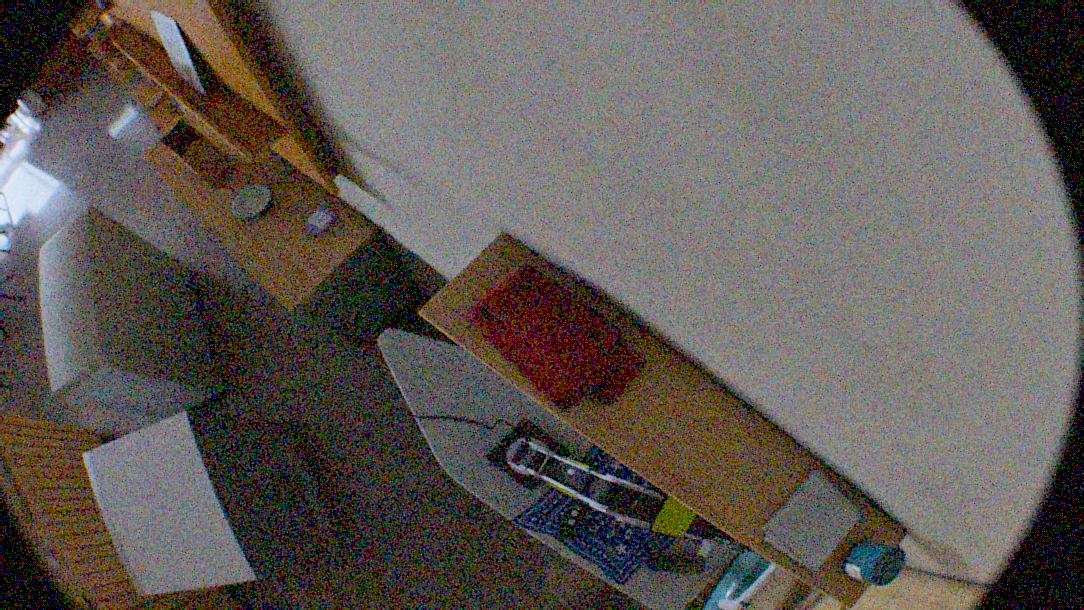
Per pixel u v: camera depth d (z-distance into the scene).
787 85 0.215
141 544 1.108
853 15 0.146
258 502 1.394
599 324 0.686
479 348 0.698
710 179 0.336
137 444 1.208
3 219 2.441
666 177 0.372
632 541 1.126
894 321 0.303
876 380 0.380
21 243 2.358
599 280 0.665
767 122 0.250
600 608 1.828
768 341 0.480
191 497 1.171
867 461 0.526
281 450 1.783
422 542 1.918
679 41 0.238
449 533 1.932
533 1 0.276
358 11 0.410
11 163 2.635
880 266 0.274
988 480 0.321
